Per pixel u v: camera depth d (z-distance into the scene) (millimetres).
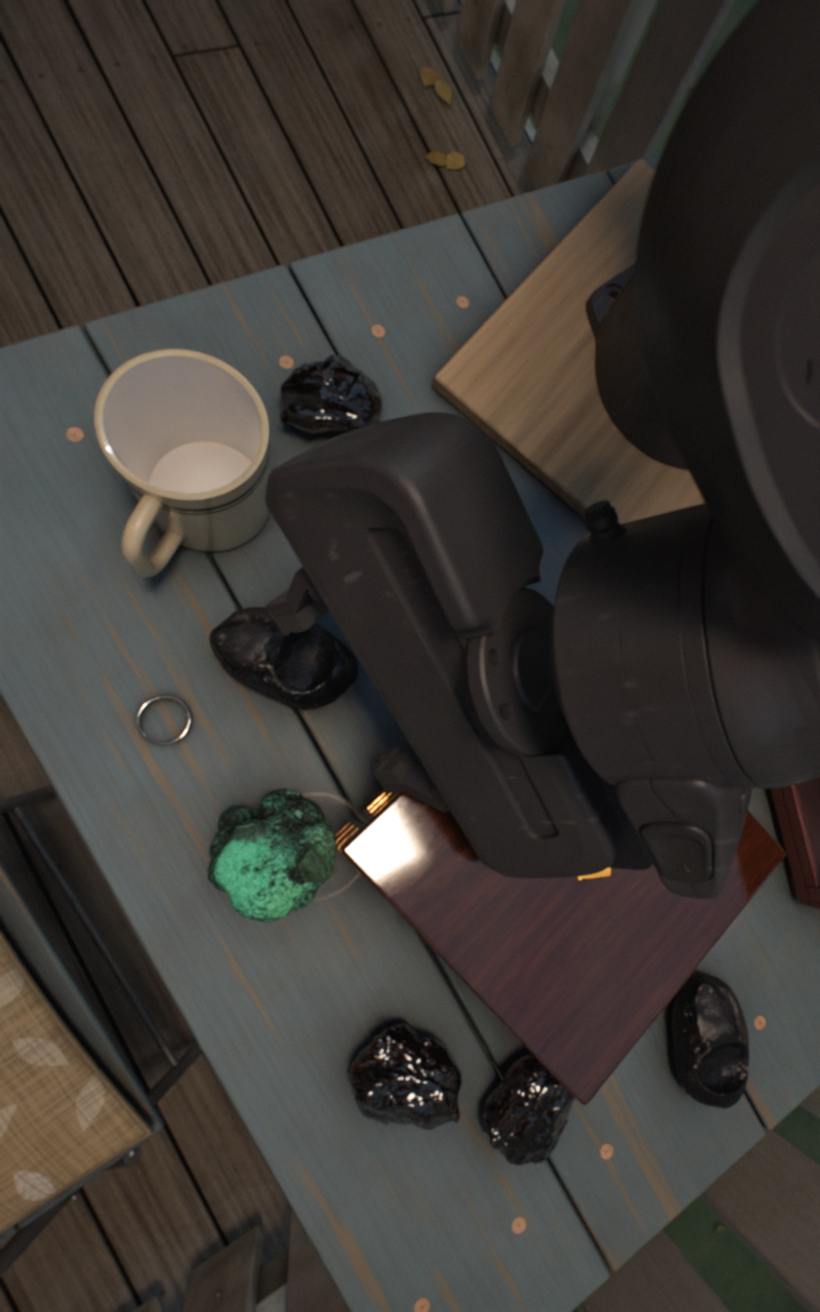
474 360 490
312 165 1265
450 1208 425
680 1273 588
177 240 1179
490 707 234
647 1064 472
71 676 407
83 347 433
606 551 202
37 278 1112
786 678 167
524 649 248
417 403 489
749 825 400
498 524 231
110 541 422
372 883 339
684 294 115
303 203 1251
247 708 431
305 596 278
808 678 164
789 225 101
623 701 190
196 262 1184
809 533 125
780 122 97
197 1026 401
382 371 485
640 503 512
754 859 398
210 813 418
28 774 1016
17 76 1142
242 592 440
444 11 1318
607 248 534
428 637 249
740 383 115
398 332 492
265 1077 407
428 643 250
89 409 429
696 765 193
